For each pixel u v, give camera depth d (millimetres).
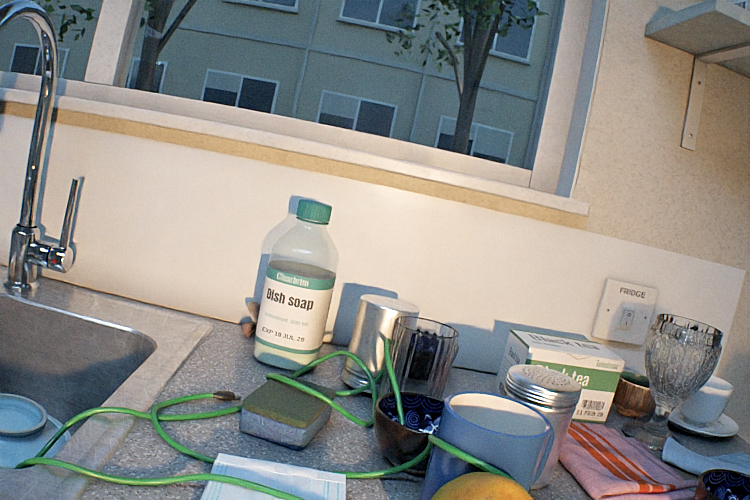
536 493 501
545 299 824
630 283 817
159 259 806
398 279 816
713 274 825
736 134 800
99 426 448
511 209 810
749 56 687
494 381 798
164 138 787
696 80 781
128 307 760
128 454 425
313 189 797
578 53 845
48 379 686
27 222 705
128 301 792
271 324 675
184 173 791
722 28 627
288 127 853
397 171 775
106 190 791
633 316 818
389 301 685
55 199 791
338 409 546
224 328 781
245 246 806
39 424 523
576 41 843
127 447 435
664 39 757
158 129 785
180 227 800
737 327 842
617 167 804
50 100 688
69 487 352
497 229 809
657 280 824
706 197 813
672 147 802
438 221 806
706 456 635
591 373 690
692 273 824
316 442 526
